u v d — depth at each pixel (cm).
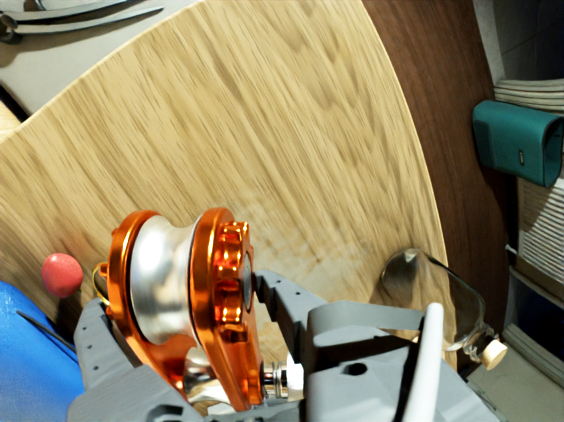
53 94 33.3
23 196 11.7
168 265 8.3
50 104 10.8
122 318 7.6
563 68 126.6
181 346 11.5
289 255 17.7
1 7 28.5
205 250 7.8
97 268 14.1
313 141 15.6
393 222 19.1
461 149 121.2
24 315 11.4
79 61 33.0
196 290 7.5
